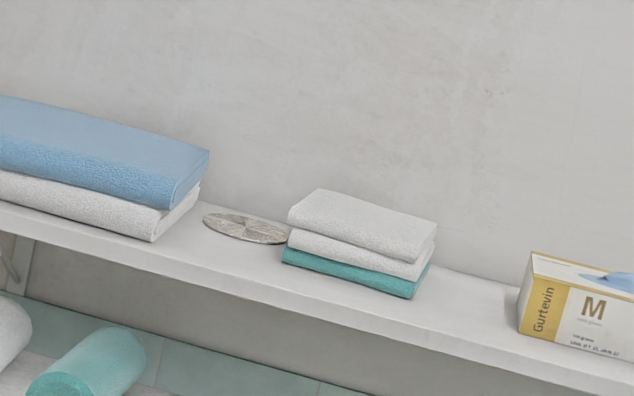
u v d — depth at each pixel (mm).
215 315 1906
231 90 1849
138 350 1754
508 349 1574
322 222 1670
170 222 1704
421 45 1805
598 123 1792
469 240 1841
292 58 1831
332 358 1894
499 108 1806
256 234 1770
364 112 1830
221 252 1671
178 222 1751
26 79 1884
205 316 1908
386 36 1809
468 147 1820
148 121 1871
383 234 1660
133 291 1916
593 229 1816
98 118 1842
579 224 1817
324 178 1853
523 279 1753
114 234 1638
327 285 1646
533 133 1805
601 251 1820
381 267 1660
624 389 1561
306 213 1676
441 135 1822
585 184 1807
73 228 1622
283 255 1682
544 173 1812
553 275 1653
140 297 1916
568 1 1770
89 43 1864
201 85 1853
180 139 1870
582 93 1788
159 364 1921
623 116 1786
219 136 1862
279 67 1835
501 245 1836
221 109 1855
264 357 1907
